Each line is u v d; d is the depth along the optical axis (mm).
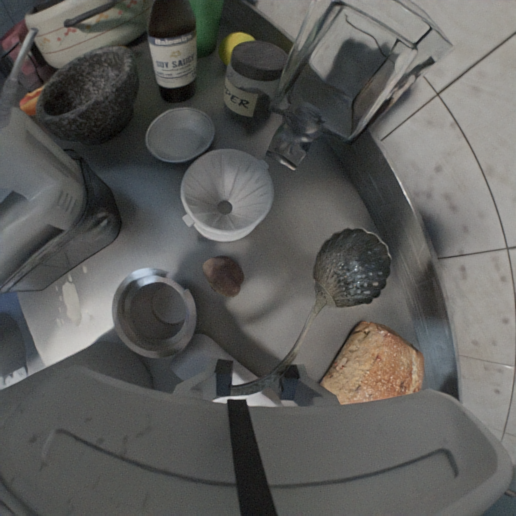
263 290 292
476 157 152
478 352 222
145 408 65
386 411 70
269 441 59
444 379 285
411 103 191
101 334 242
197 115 280
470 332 235
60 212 144
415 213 254
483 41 62
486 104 106
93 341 237
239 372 222
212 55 324
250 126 317
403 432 56
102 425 50
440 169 205
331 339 303
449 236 233
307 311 301
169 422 61
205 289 278
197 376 103
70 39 173
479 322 215
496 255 168
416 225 259
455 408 58
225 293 241
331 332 305
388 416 67
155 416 63
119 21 204
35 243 144
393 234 309
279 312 293
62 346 224
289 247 306
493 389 189
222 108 312
